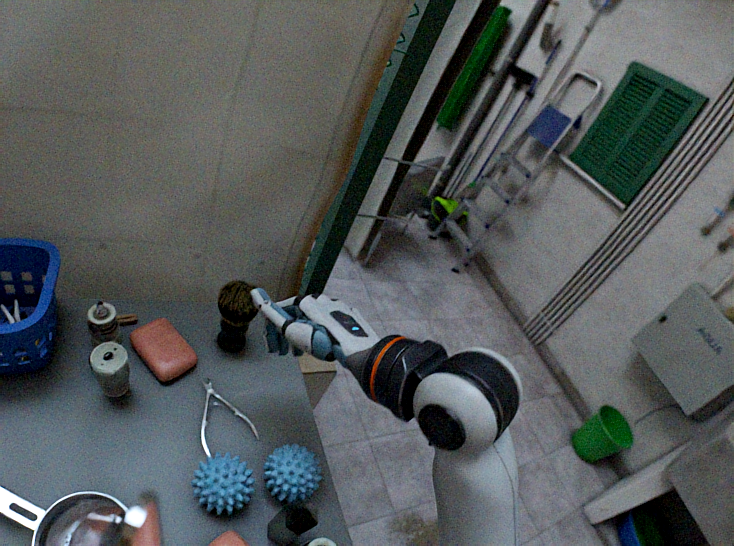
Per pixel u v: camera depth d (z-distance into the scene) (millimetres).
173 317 530
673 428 1620
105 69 356
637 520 1553
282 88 454
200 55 385
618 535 1482
